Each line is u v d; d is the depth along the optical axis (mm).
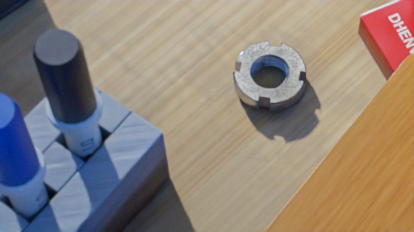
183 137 410
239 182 403
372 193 325
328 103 421
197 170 404
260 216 397
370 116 337
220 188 401
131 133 372
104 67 422
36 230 353
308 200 323
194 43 429
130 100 416
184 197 399
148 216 394
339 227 319
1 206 356
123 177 364
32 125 370
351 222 320
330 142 413
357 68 429
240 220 396
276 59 420
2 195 358
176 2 438
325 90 423
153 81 420
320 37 435
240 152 409
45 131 370
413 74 345
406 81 344
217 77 423
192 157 406
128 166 366
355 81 426
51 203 358
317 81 425
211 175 403
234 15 437
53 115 347
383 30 424
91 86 339
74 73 323
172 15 435
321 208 322
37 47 320
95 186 362
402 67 346
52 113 346
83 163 365
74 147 365
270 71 426
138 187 380
